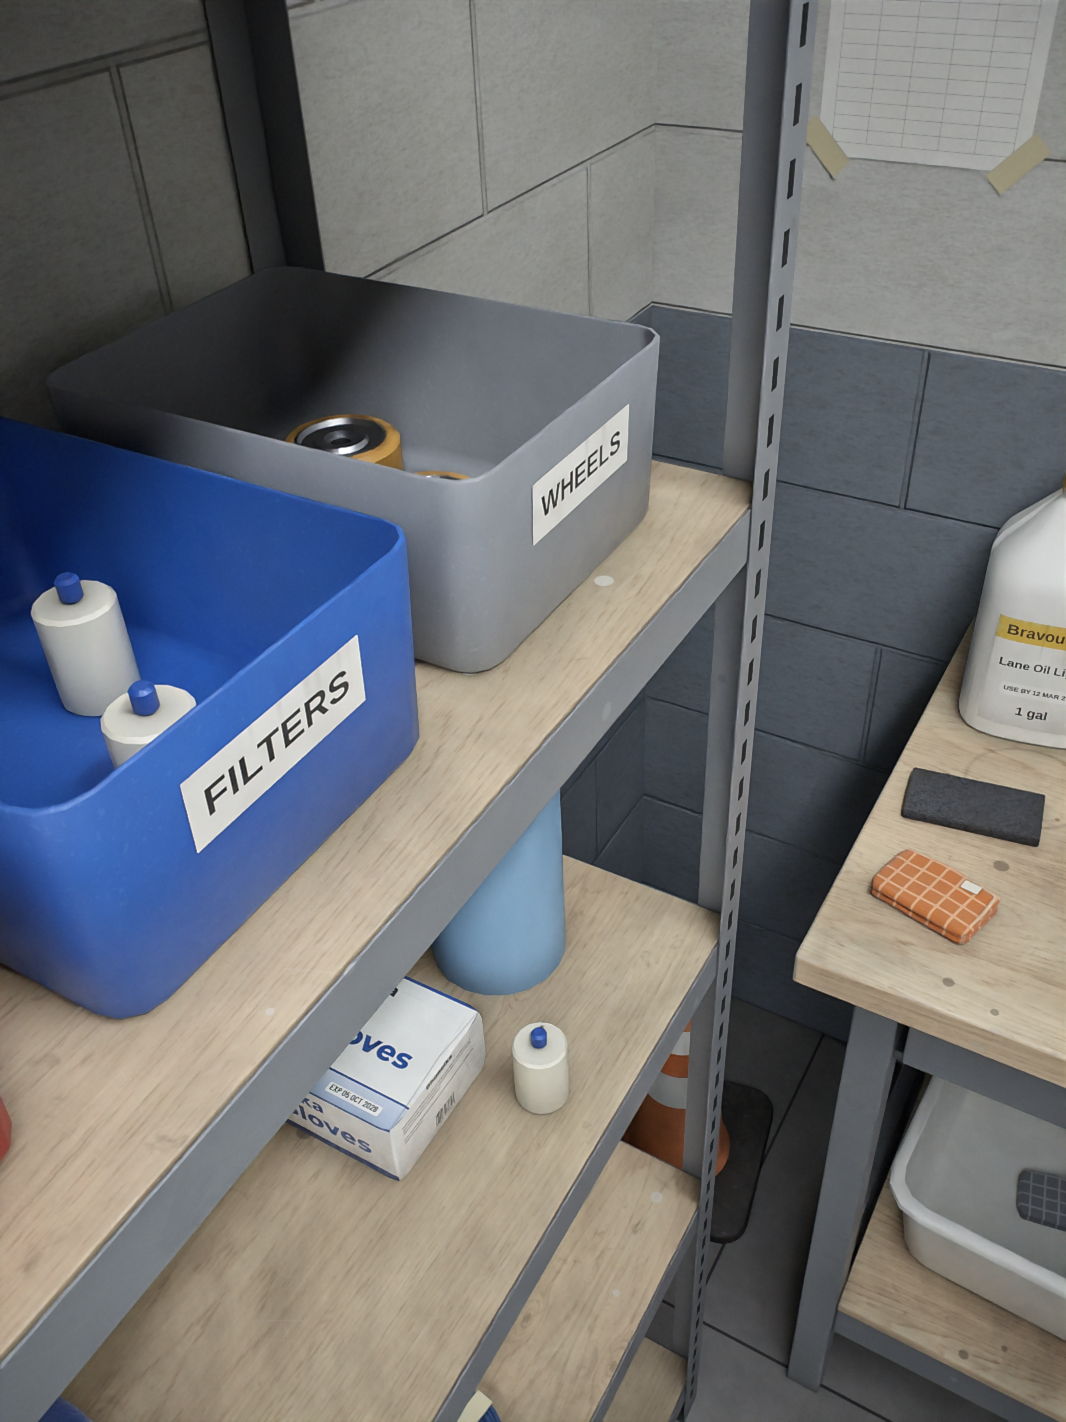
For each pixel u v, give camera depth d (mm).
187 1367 799
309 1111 902
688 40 1323
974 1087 1170
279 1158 915
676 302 1500
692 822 1994
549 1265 1279
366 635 540
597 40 1234
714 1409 1654
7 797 596
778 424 793
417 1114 884
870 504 1518
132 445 691
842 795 1802
